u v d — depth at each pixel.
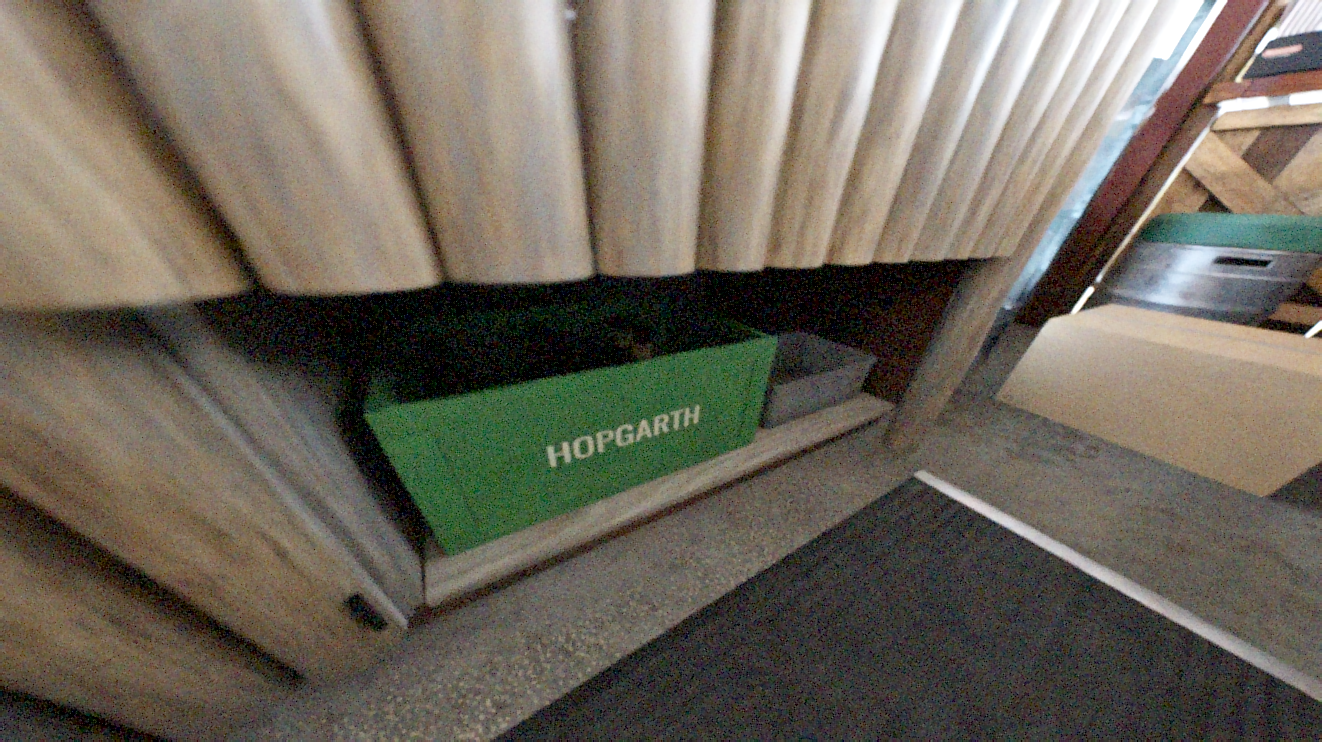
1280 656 0.431
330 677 0.299
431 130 0.143
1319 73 1.057
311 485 0.246
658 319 0.721
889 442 0.773
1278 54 1.108
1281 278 1.012
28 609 0.176
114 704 0.219
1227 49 1.185
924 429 0.722
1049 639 0.432
